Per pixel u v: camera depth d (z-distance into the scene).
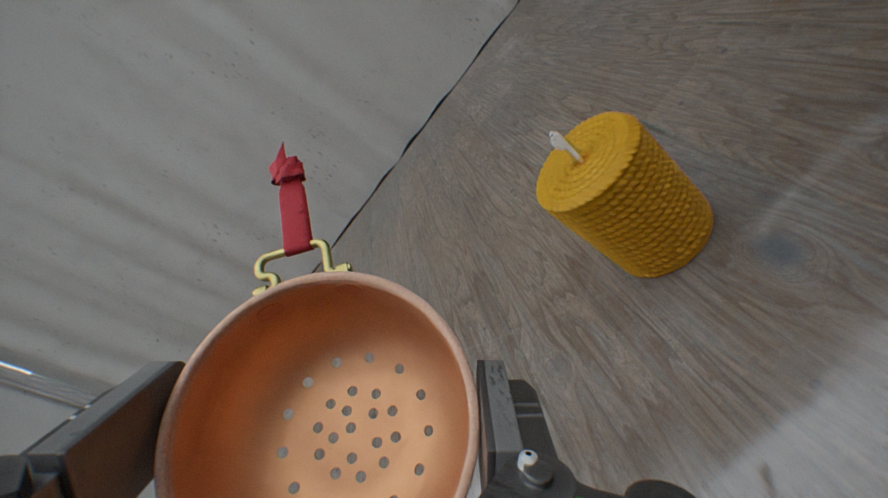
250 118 0.702
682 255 0.202
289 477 0.127
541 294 0.277
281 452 0.490
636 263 0.209
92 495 0.086
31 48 0.616
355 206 0.804
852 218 0.161
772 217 0.185
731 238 0.195
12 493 0.069
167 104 0.678
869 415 0.130
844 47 0.199
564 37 0.463
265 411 0.132
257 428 0.130
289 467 0.128
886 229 0.151
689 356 0.182
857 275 0.151
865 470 0.125
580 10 0.467
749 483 0.145
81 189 0.721
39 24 0.604
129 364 0.891
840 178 0.171
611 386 0.204
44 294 0.794
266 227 0.783
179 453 0.107
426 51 0.695
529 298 0.285
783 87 0.214
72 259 0.761
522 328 0.275
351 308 0.134
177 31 0.639
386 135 0.758
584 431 0.203
